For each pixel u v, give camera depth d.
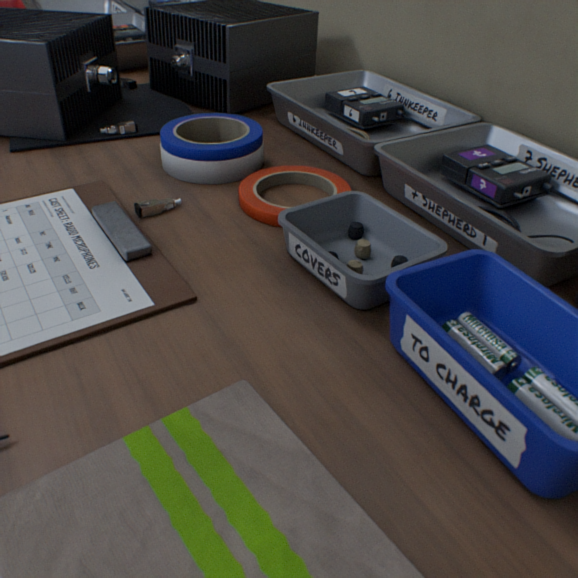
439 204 0.501
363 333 0.399
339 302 0.427
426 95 0.696
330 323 0.407
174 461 0.307
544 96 0.576
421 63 0.716
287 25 0.758
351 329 0.402
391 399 0.348
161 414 0.335
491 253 0.392
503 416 0.294
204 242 0.494
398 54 0.748
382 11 0.754
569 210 0.546
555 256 0.407
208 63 0.730
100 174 0.602
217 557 0.264
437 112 0.682
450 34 0.663
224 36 0.699
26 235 0.489
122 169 0.613
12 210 0.525
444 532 0.278
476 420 0.317
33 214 0.520
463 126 0.610
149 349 0.381
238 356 0.377
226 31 0.688
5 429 0.324
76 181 0.587
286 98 0.679
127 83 0.825
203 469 0.304
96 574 0.257
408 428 0.330
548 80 0.568
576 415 0.319
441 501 0.292
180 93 0.789
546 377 0.340
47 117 0.649
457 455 0.315
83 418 0.332
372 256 0.475
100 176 0.598
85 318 0.399
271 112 0.771
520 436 0.286
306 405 0.343
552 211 0.546
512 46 0.594
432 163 0.601
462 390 0.321
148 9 0.773
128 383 0.355
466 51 0.649
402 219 0.461
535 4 0.559
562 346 0.349
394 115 0.713
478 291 0.403
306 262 0.450
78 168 0.613
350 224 0.491
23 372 0.361
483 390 0.303
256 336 0.394
